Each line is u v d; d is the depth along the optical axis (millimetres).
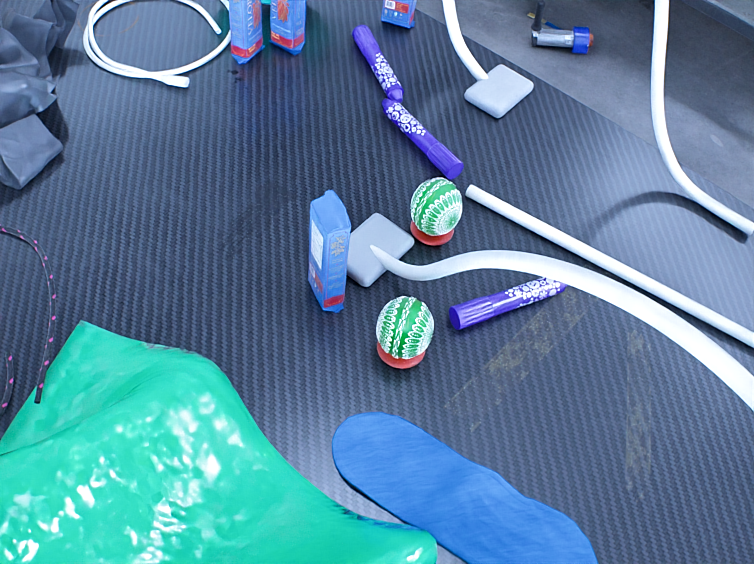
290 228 796
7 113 802
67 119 858
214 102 887
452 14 895
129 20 960
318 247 689
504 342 741
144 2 982
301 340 726
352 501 645
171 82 891
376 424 682
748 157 2412
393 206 821
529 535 636
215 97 892
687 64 2643
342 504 643
